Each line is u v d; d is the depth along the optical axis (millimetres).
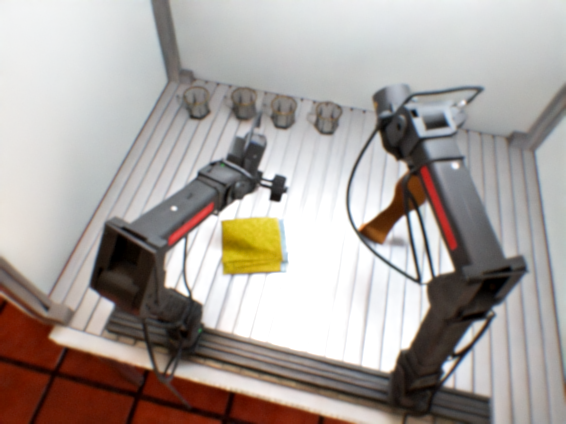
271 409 1622
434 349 651
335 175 1195
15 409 1594
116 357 934
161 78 1336
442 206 552
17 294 808
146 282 535
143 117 1271
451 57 1121
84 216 1063
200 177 698
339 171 1219
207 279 1013
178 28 1253
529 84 1129
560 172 1101
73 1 843
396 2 1035
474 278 499
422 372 717
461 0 993
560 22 977
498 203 1168
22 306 873
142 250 530
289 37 1190
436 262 1066
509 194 1175
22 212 832
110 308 967
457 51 1102
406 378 757
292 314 983
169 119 1298
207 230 1086
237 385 886
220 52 1290
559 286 999
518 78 1122
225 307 977
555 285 1016
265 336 941
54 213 937
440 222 565
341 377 868
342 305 986
